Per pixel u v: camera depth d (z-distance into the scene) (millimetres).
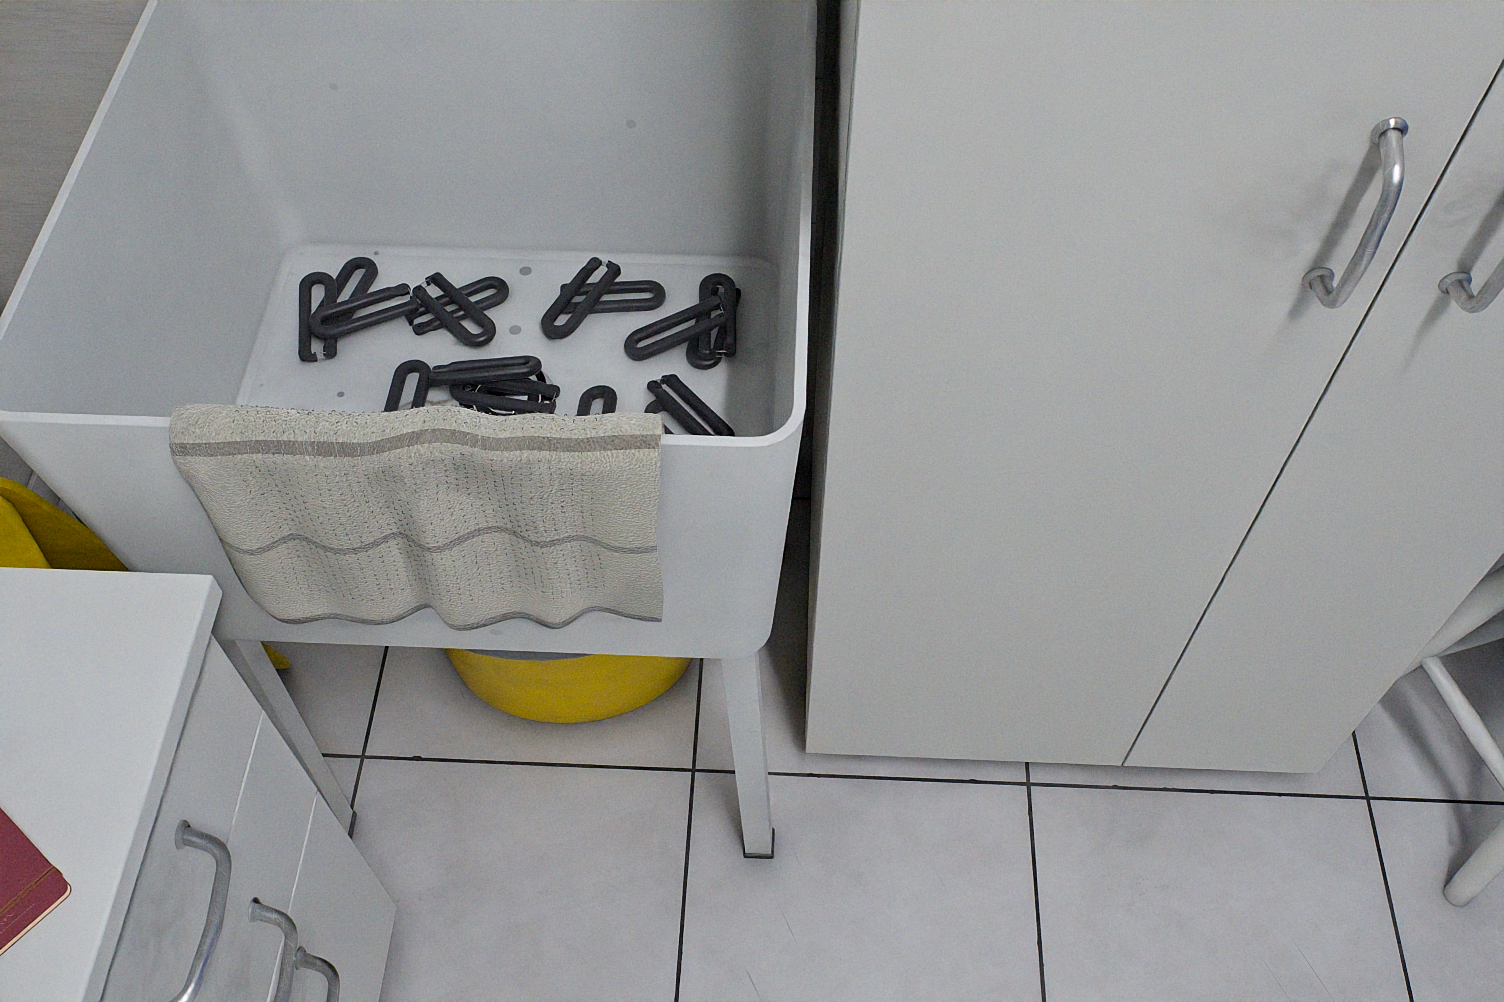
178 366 1192
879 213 909
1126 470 1133
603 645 1168
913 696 1492
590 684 1622
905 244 931
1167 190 881
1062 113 835
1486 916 1582
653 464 891
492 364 1320
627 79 1244
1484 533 1186
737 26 1196
